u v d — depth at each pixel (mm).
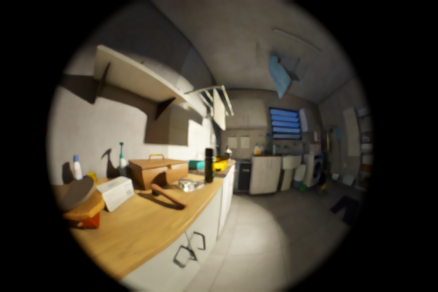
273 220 673
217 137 2194
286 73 478
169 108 708
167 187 339
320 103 836
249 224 785
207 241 276
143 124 473
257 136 2129
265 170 1556
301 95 1384
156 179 316
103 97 114
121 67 90
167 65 542
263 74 1411
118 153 288
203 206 235
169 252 57
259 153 1682
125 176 263
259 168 1602
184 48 664
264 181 1541
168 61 530
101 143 164
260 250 223
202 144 1387
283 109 1898
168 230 103
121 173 246
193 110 1114
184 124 944
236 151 2286
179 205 209
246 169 1825
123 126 320
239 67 1405
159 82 333
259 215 931
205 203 251
